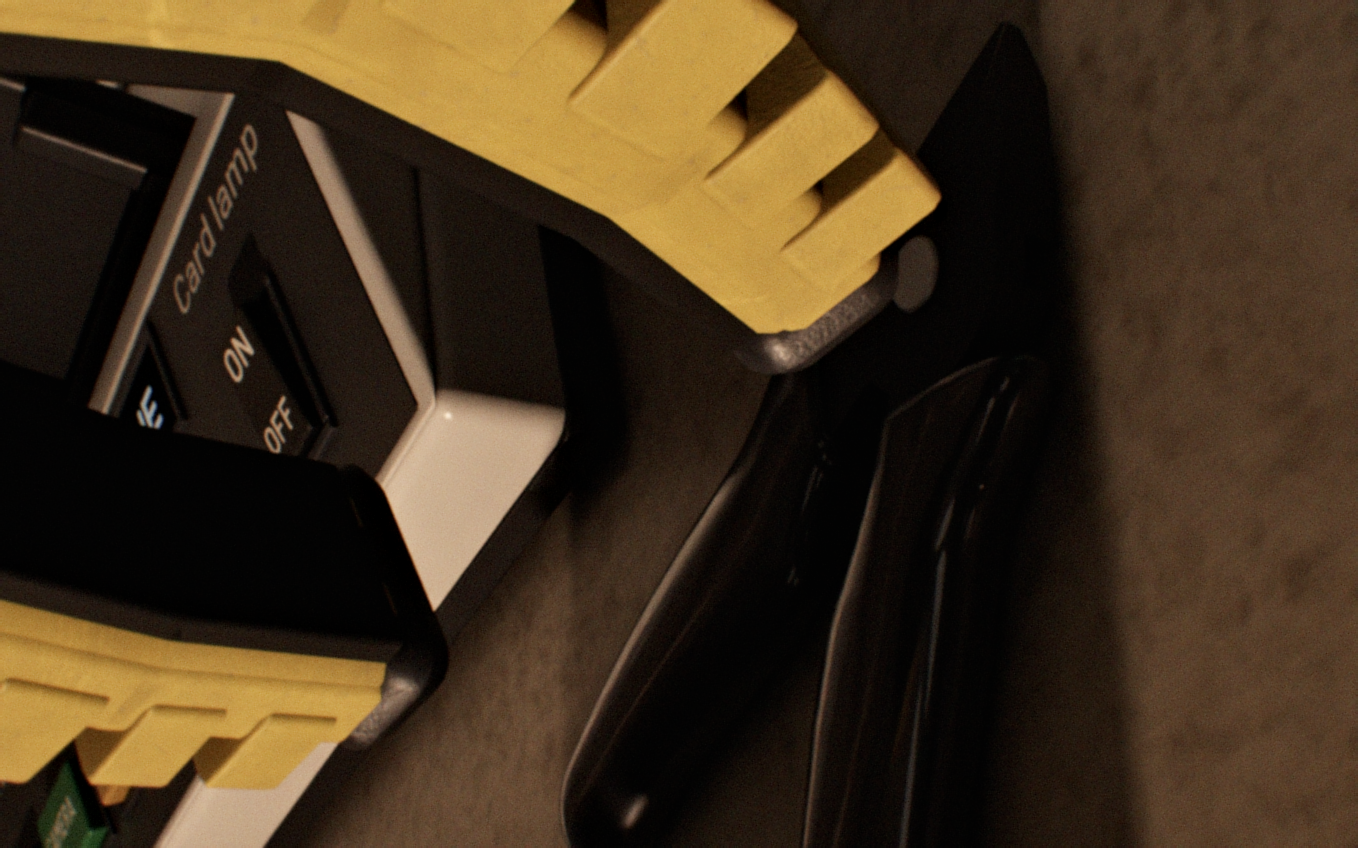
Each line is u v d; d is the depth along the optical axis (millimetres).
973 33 178
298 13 79
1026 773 153
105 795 331
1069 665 150
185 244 279
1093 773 145
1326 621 125
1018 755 154
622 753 199
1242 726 131
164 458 126
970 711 154
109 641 113
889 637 156
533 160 94
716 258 108
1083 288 157
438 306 231
